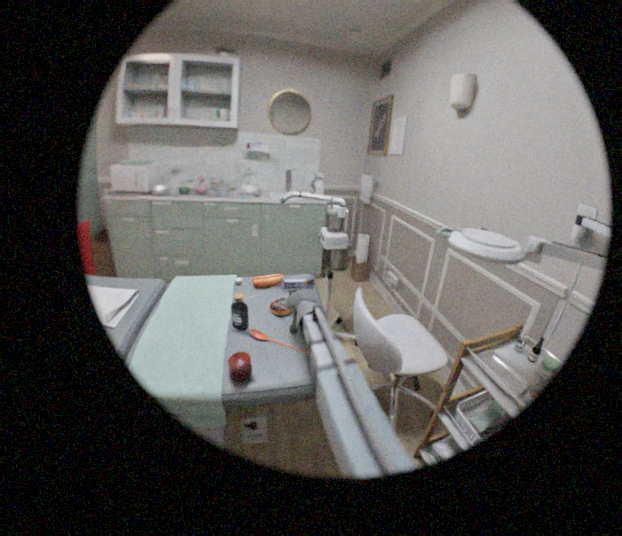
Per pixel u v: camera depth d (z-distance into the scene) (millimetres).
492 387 618
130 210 1796
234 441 928
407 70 1938
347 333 1796
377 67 2525
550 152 870
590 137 700
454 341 1363
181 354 668
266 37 2194
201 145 2271
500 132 1108
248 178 2493
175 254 1999
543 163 902
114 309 731
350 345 1678
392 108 2198
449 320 1420
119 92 1705
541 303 882
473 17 1211
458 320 1346
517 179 1024
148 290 953
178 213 1926
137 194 1846
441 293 1507
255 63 2232
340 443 330
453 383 777
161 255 1970
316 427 1080
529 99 946
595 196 695
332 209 1404
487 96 1174
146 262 1936
